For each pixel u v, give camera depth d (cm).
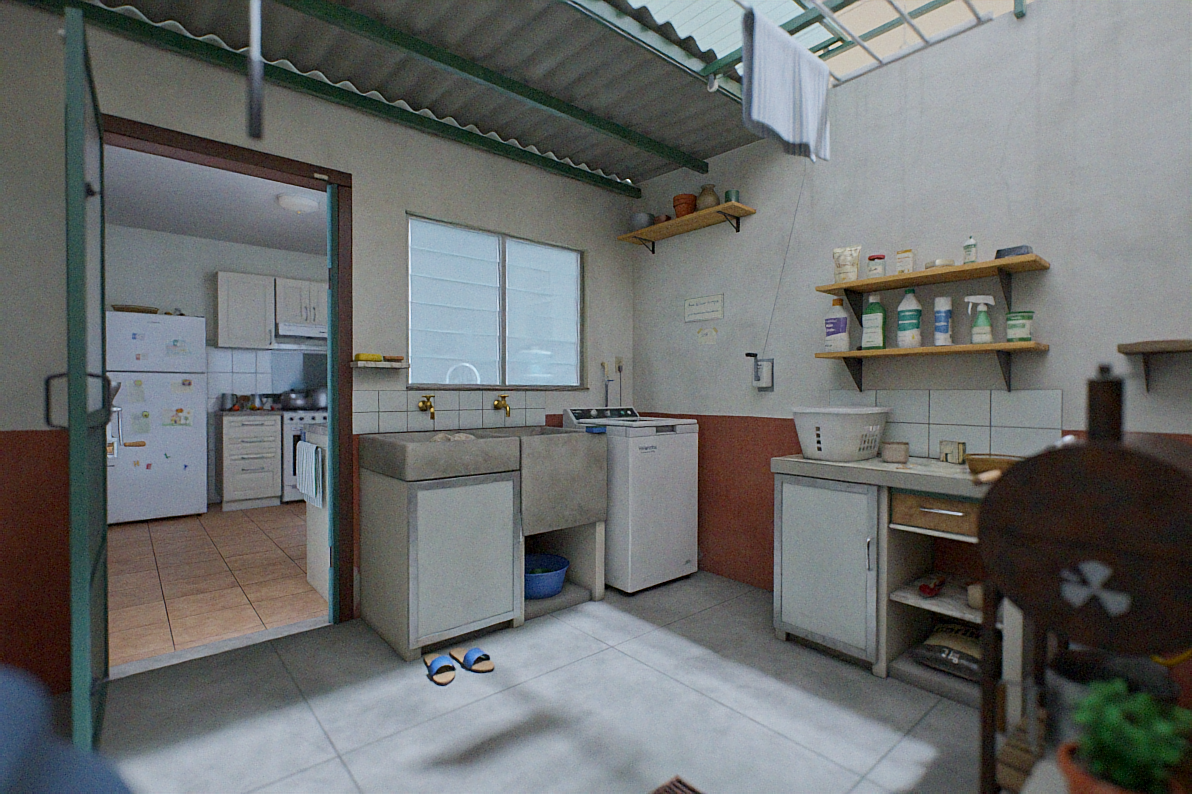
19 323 191.9
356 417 264.5
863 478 213.3
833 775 157.8
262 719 184.1
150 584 312.3
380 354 272.1
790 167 292.9
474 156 303.8
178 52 215.7
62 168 198.4
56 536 198.5
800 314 289.2
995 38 224.3
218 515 485.5
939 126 239.7
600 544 289.3
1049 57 211.3
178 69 219.5
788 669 218.1
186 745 170.5
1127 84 195.1
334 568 258.4
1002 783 118.3
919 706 192.6
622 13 201.0
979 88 228.5
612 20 197.9
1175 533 95.0
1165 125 188.1
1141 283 192.8
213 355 538.7
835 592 223.8
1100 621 102.3
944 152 238.4
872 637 212.3
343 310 260.0
